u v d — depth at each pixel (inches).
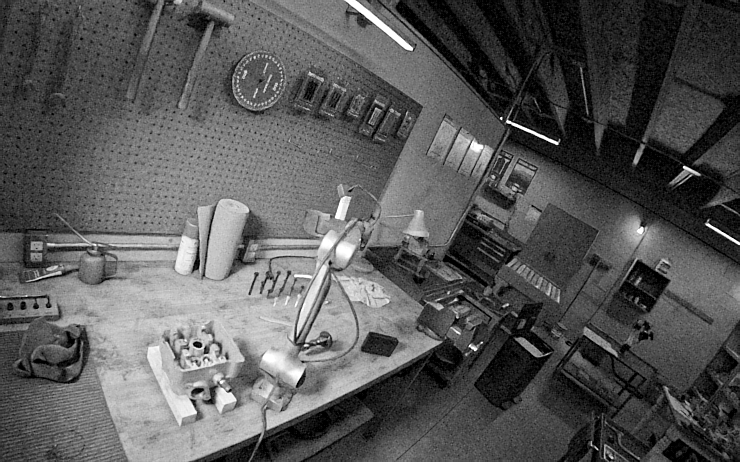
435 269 91.42
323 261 27.88
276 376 31.28
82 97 27.65
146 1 27.32
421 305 71.16
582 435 57.04
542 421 108.06
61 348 22.55
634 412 141.81
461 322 159.74
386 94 59.72
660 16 68.98
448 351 116.90
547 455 91.12
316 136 54.86
